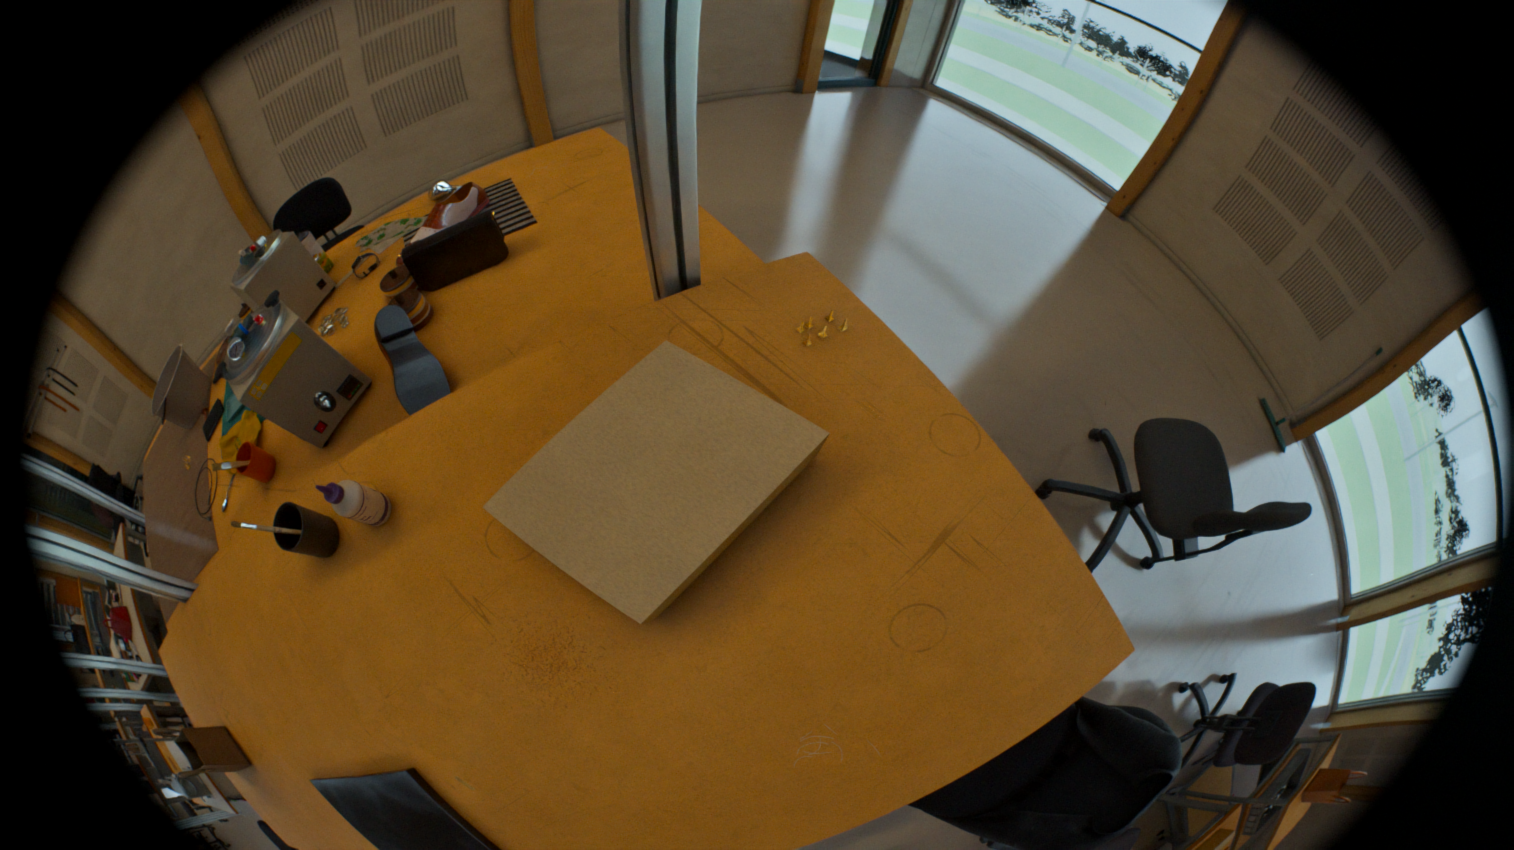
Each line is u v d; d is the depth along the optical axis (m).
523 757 0.505
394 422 0.794
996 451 0.691
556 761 0.509
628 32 0.263
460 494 0.624
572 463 0.546
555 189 1.019
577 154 1.081
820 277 0.773
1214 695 1.350
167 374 0.575
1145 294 2.051
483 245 0.851
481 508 0.620
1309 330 1.416
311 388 0.651
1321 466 1.793
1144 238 2.267
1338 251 0.724
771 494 0.560
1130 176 1.927
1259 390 1.947
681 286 0.795
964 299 1.888
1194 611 1.499
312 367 0.627
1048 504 1.618
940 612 0.612
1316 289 1.160
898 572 0.627
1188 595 1.523
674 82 0.359
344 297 0.891
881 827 1.195
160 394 0.553
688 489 0.545
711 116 2.329
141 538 0.703
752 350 0.719
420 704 0.513
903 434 0.690
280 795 0.284
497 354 0.850
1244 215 1.377
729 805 0.504
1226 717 0.935
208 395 0.773
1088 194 2.364
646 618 0.497
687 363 0.594
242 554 0.540
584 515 0.528
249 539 0.553
